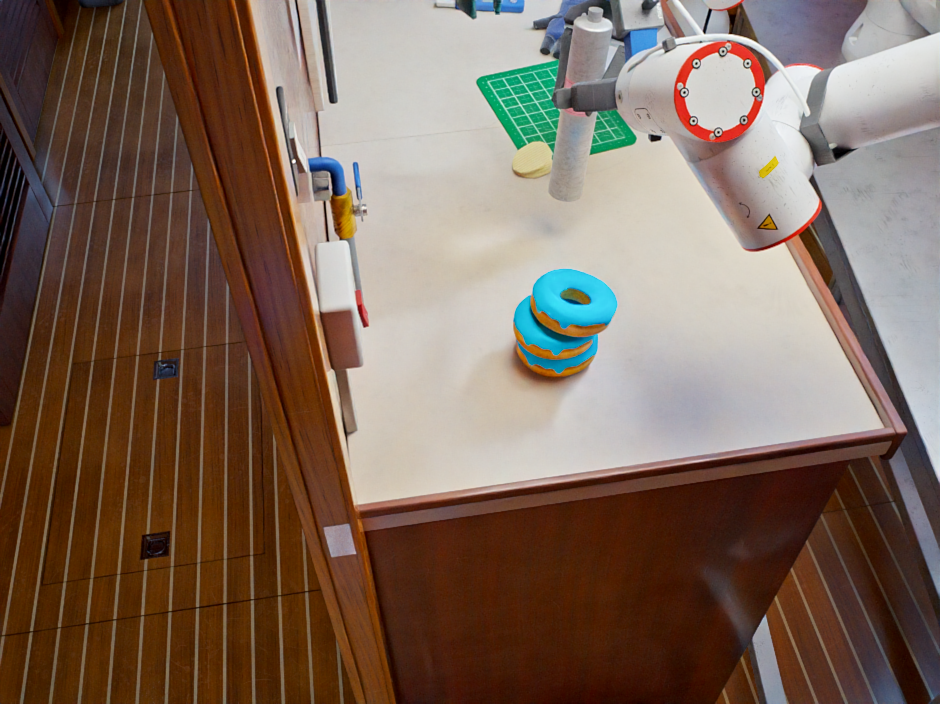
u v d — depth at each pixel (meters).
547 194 1.295
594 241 1.234
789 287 1.176
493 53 1.521
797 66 0.883
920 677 1.756
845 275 1.218
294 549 1.947
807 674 1.763
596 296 1.041
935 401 1.053
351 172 1.331
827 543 1.940
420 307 1.161
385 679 1.157
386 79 1.477
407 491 0.992
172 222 2.601
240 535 1.970
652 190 1.298
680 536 1.117
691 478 1.013
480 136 1.381
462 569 1.092
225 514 2.003
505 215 1.268
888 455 1.046
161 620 1.849
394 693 1.214
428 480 1.000
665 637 1.363
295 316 0.628
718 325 1.137
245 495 2.033
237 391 2.217
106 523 1.991
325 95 1.452
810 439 1.009
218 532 1.975
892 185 1.293
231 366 2.266
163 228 2.586
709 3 1.174
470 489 0.974
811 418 1.046
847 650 1.792
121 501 2.026
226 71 0.480
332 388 0.735
